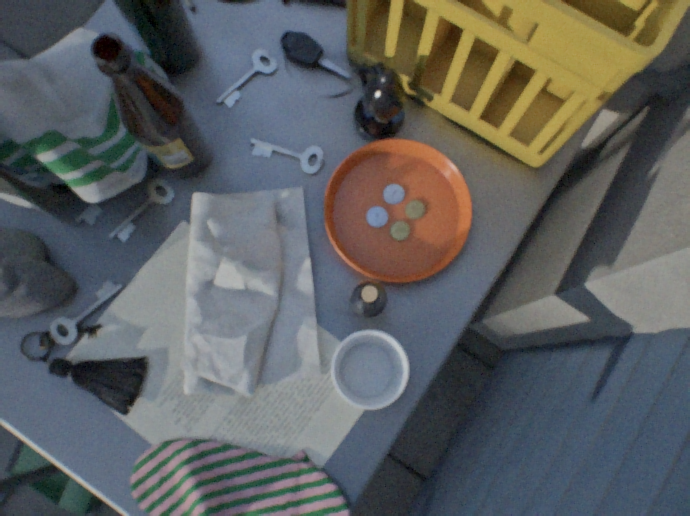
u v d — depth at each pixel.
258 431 0.630
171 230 0.674
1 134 0.528
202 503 0.592
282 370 0.641
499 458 0.953
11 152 0.555
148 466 0.617
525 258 1.220
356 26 0.688
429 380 0.645
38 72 0.661
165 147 0.588
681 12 0.449
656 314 0.671
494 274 0.669
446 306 0.661
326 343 0.650
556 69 0.513
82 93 0.693
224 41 0.723
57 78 0.676
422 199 0.682
